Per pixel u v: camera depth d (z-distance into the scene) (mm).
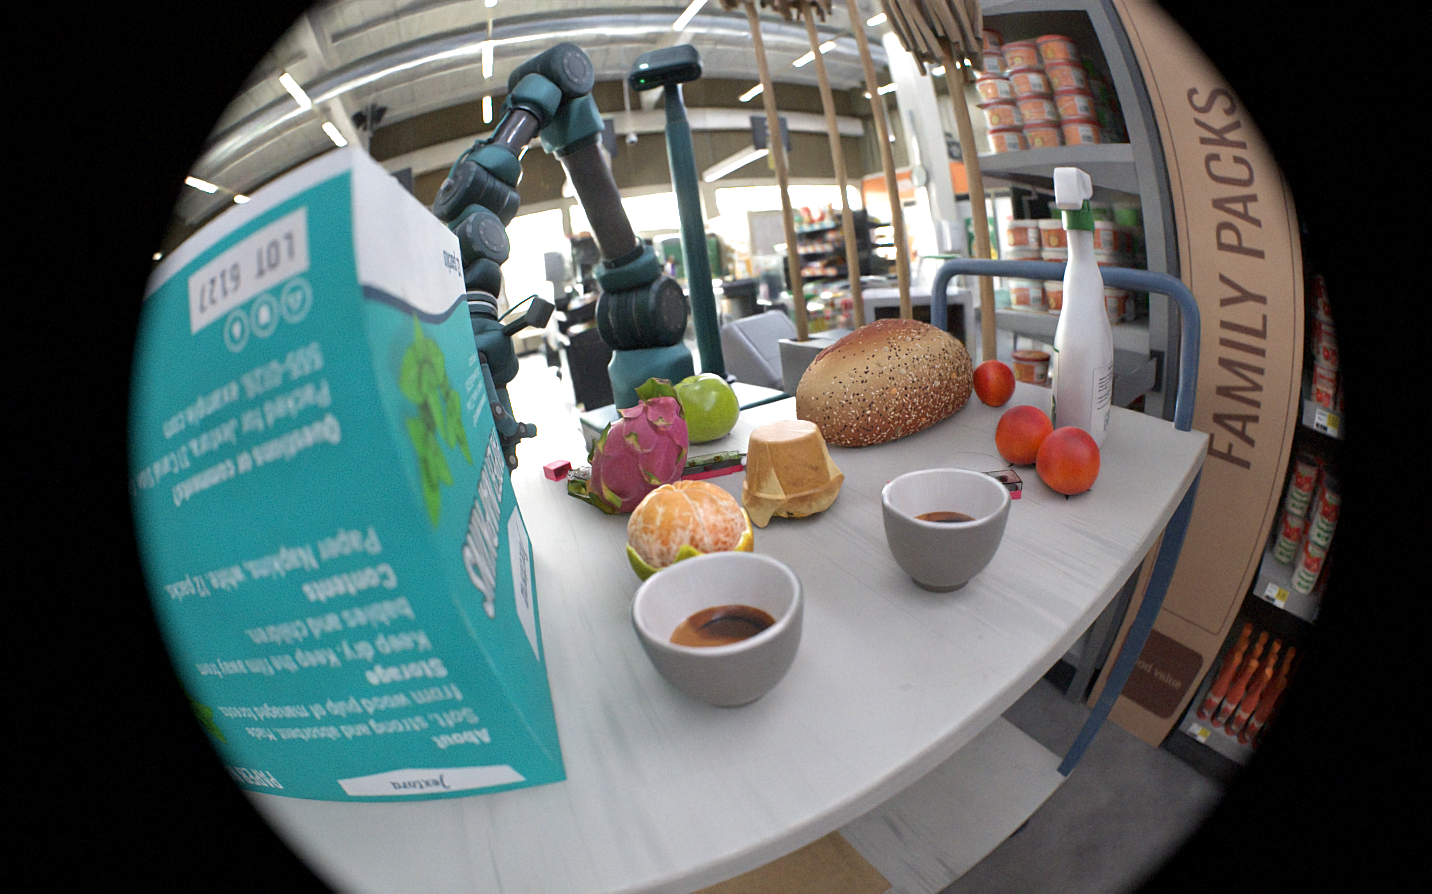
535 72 519
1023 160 732
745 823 145
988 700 180
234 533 91
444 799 147
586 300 3137
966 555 230
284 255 84
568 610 294
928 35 491
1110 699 490
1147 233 549
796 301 1094
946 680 198
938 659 213
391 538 119
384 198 119
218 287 73
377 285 113
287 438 98
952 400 488
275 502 98
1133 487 309
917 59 594
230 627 92
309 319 94
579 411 3555
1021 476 370
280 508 100
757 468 357
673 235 10356
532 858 125
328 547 110
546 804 154
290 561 104
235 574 93
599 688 226
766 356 1710
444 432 174
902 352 463
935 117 6008
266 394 91
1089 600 217
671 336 830
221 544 88
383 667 125
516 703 151
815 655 234
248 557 95
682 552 256
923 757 165
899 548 252
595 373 3079
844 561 309
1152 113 430
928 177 6264
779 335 1823
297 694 109
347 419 106
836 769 165
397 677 128
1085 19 494
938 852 520
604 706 214
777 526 365
